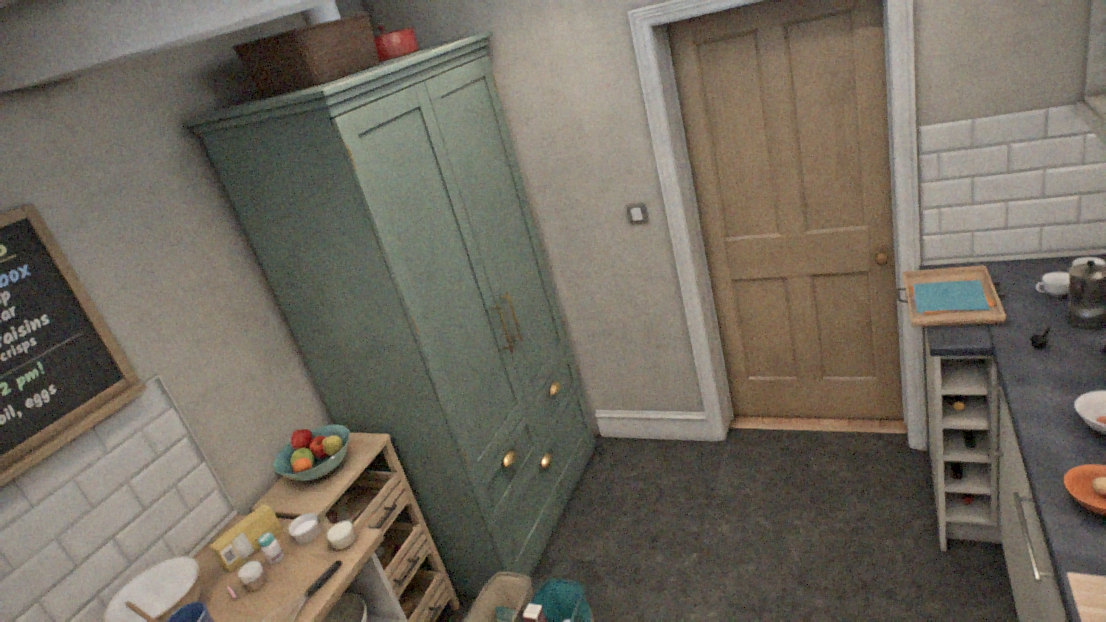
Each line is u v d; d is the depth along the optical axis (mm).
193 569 1993
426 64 2454
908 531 2733
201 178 2302
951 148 2503
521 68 2948
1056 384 1947
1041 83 2326
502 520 2793
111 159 2042
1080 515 1556
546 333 3249
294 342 2619
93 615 1933
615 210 3105
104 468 1974
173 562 2016
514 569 2860
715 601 2656
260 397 2468
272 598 1941
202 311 2280
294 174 2211
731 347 3448
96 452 1957
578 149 3030
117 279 2039
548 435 3198
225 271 2365
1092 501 1573
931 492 2878
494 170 2891
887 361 3188
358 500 2733
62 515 1873
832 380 3335
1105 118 2090
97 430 1964
